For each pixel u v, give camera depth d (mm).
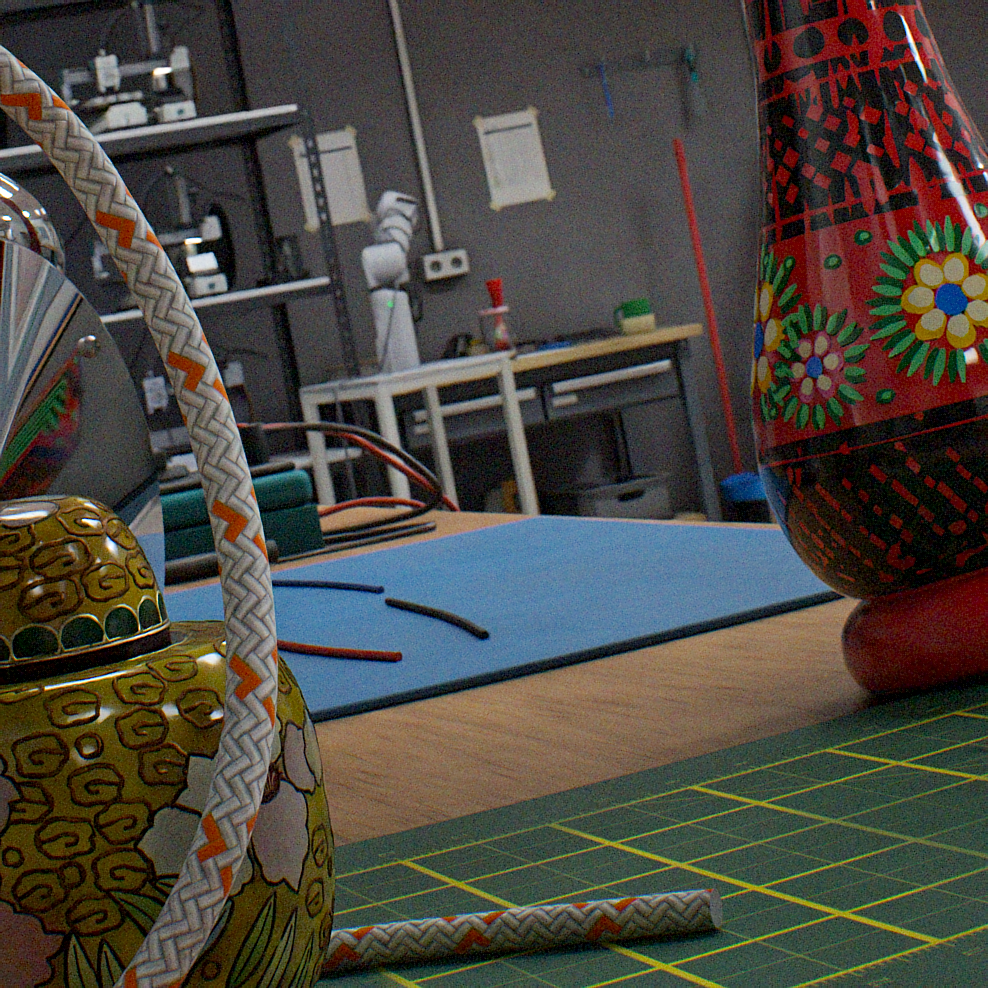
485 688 617
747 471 8429
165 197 8002
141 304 305
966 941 311
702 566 747
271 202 8097
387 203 7486
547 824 433
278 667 306
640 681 585
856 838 378
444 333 8198
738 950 330
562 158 8396
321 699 626
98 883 278
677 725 521
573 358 7669
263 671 286
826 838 383
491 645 667
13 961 278
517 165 8346
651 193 8468
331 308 8104
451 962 352
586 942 349
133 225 306
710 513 7768
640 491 8003
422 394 7569
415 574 871
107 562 302
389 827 472
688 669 588
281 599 868
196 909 272
